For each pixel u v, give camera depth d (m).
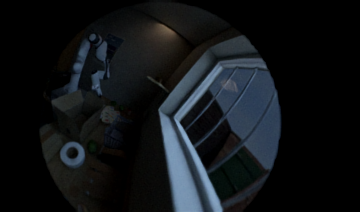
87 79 0.891
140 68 0.971
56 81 0.429
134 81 1.064
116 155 0.401
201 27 0.394
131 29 0.604
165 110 0.658
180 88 0.570
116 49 0.751
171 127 0.509
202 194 0.168
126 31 0.611
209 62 0.455
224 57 0.355
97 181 0.278
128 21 0.507
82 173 0.251
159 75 1.054
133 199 0.248
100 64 0.821
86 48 0.322
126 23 0.523
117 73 0.959
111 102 0.924
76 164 0.233
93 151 0.372
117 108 0.991
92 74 0.472
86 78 0.877
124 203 0.250
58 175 0.129
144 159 0.382
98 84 0.591
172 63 0.967
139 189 0.262
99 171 0.331
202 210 0.121
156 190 0.191
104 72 0.569
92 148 0.367
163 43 0.789
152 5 0.283
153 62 0.943
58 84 0.487
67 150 0.235
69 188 0.138
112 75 0.960
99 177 0.285
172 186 0.161
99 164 0.341
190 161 0.294
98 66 0.831
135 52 0.830
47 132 0.148
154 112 0.704
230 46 0.228
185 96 0.606
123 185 0.340
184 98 0.615
